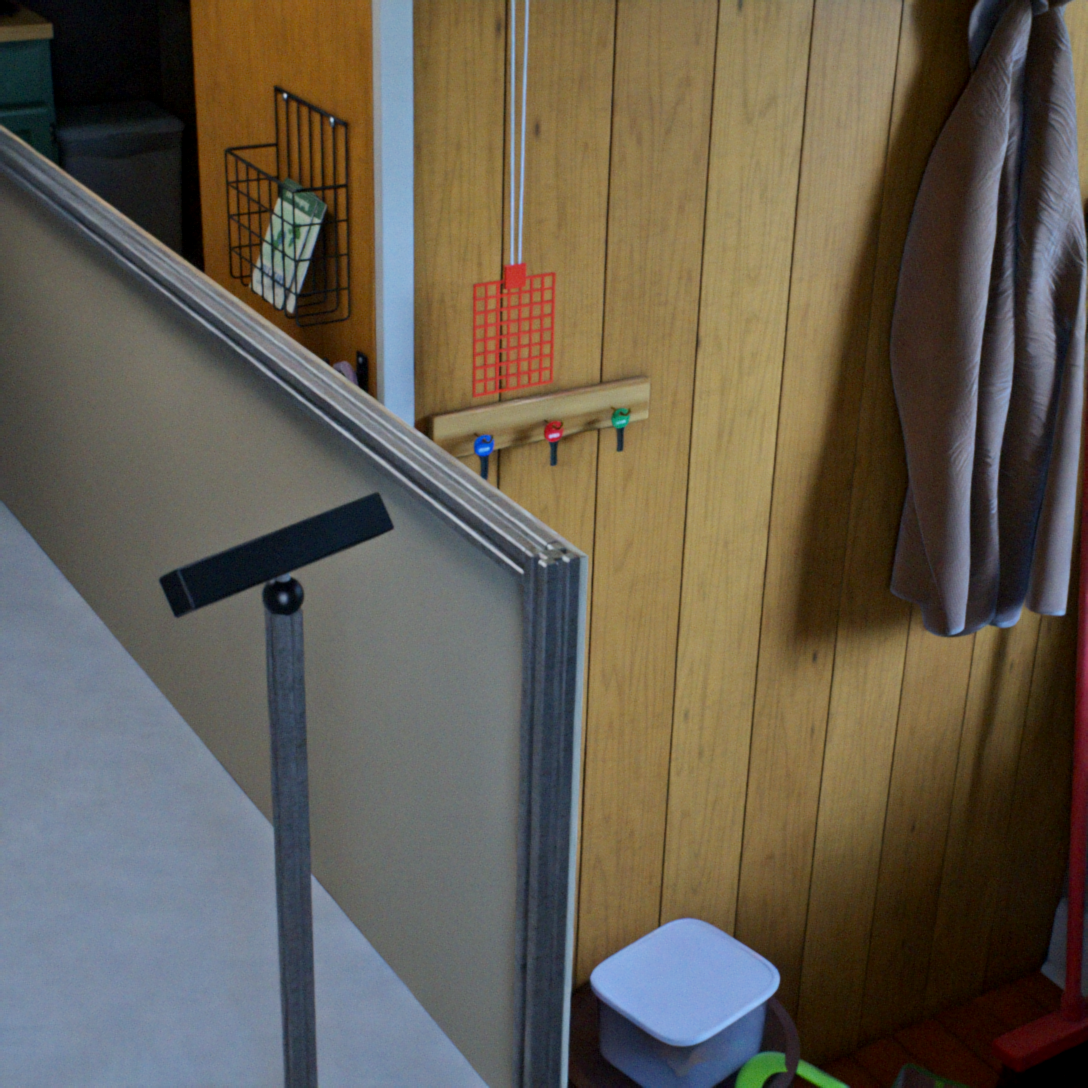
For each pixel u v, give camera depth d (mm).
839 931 2688
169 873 1928
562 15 1864
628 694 2273
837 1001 2749
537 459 2058
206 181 2185
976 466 2277
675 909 2471
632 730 2300
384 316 1862
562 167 1932
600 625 2204
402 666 1643
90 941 1823
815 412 2267
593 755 2279
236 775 2077
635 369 2087
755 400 2205
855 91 2111
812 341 2220
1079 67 2294
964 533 2283
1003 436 2297
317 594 1772
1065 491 2285
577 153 1936
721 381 2164
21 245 2350
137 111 5367
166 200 5387
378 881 1792
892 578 2383
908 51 2132
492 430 1995
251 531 1883
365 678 1717
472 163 1871
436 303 1910
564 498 2100
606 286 2021
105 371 2171
